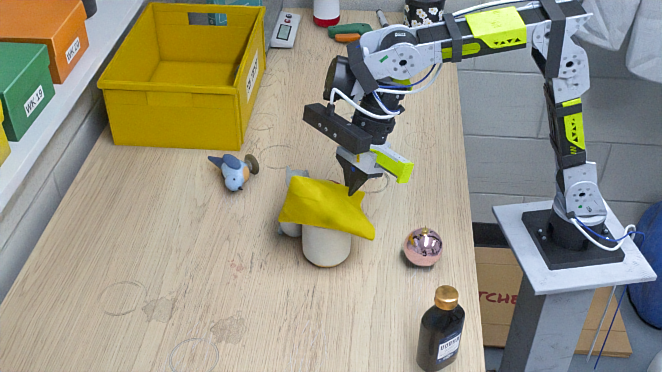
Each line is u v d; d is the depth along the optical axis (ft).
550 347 4.724
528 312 4.682
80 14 3.358
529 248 4.275
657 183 7.407
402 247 4.029
